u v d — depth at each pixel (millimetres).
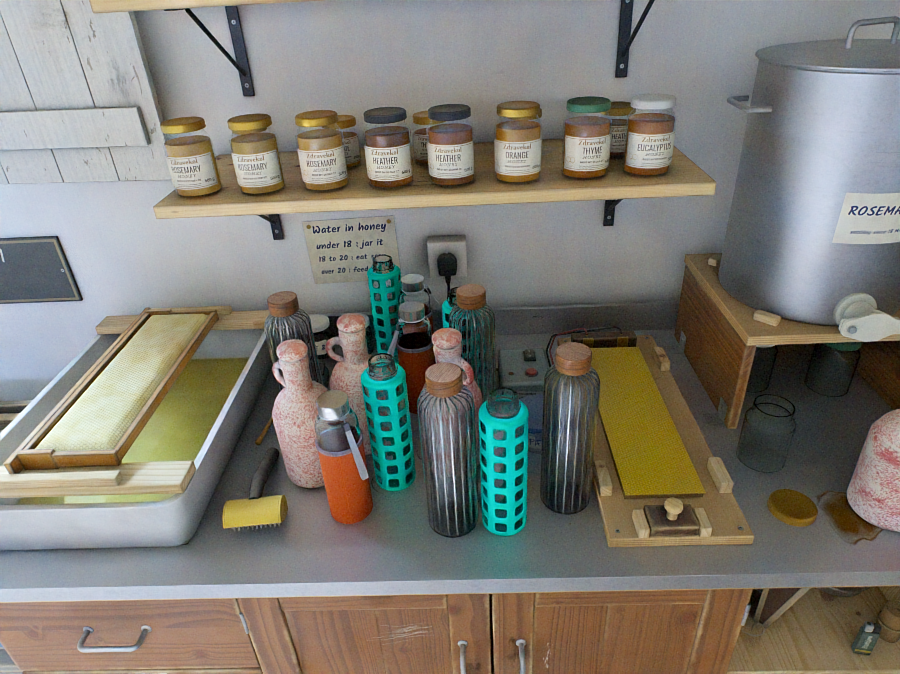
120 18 1077
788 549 900
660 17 1136
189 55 1181
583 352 857
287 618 990
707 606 947
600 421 1140
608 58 1173
